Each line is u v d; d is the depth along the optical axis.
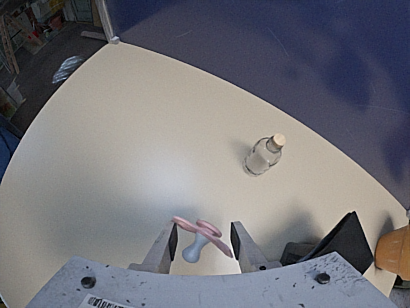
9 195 0.185
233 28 0.230
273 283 0.052
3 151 0.335
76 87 0.304
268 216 0.253
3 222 0.155
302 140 0.312
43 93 1.170
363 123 0.230
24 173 0.214
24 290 0.108
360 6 0.097
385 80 0.147
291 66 0.238
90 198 0.229
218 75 0.341
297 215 0.257
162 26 0.282
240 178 0.271
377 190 0.293
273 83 0.287
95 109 0.288
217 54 0.293
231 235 0.140
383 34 0.103
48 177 0.225
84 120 0.277
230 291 0.050
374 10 0.087
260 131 0.307
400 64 0.111
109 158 0.257
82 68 0.328
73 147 0.254
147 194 0.245
